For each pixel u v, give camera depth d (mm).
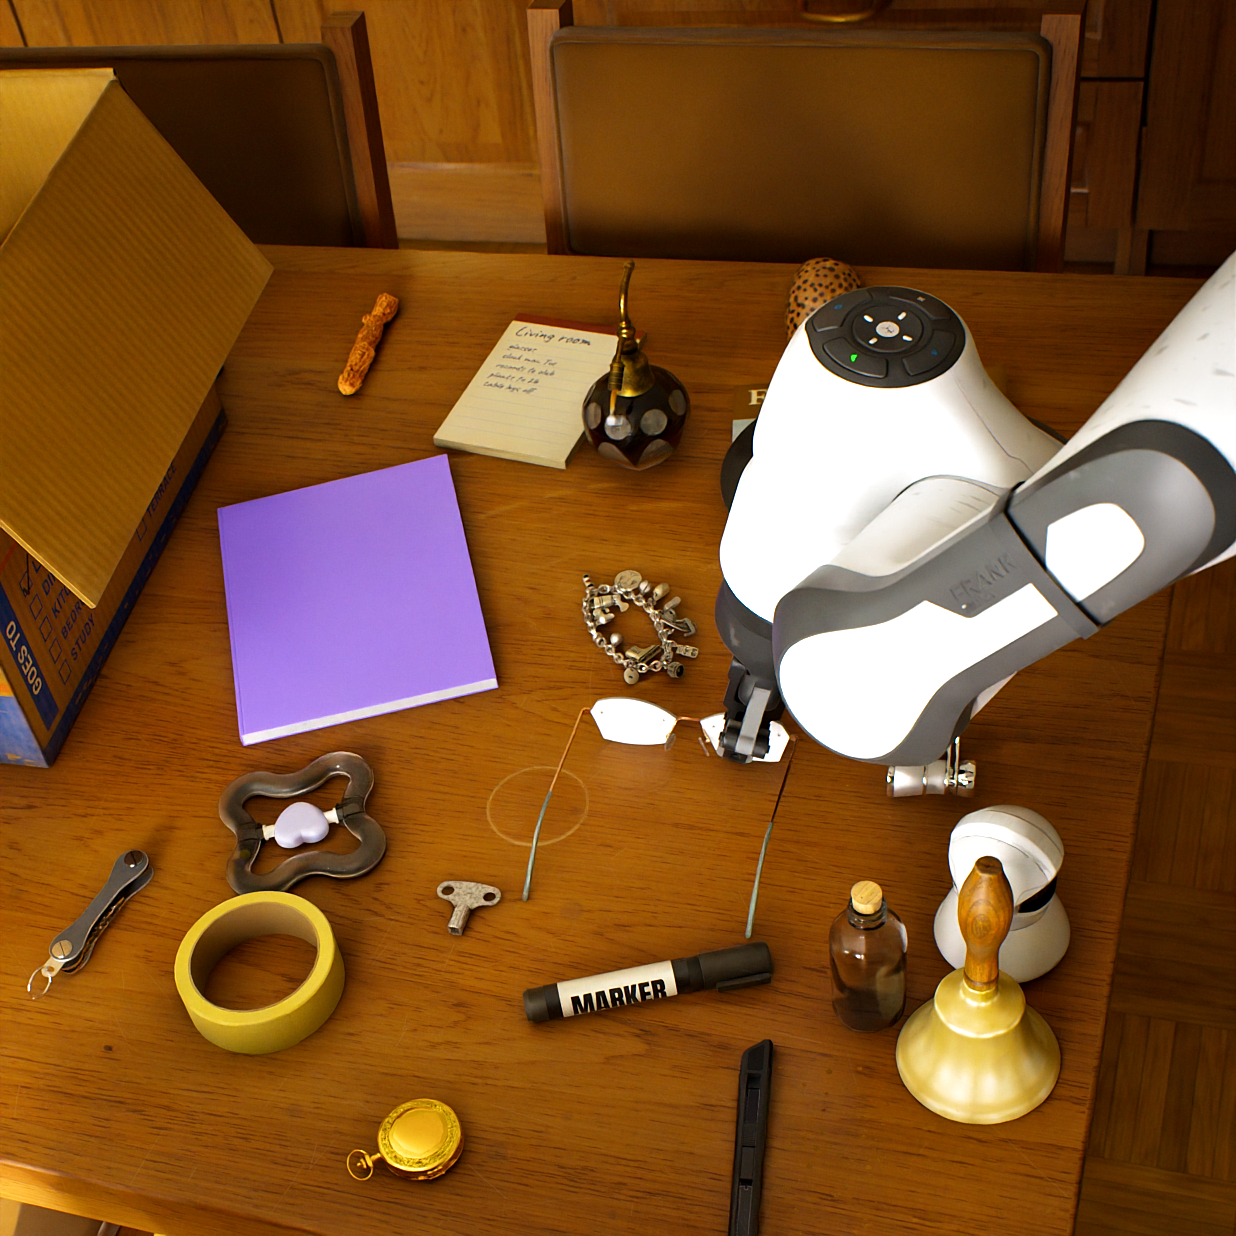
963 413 902
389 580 1373
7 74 1341
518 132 2707
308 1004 1142
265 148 1686
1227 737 2095
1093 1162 1826
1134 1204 1793
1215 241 2539
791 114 1527
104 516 1227
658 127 1574
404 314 1579
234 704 1343
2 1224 1472
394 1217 1073
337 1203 1086
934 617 839
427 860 1224
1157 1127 1835
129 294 1283
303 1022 1148
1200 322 732
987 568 808
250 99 1660
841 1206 1025
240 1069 1154
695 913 1159
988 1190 1015
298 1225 1082
